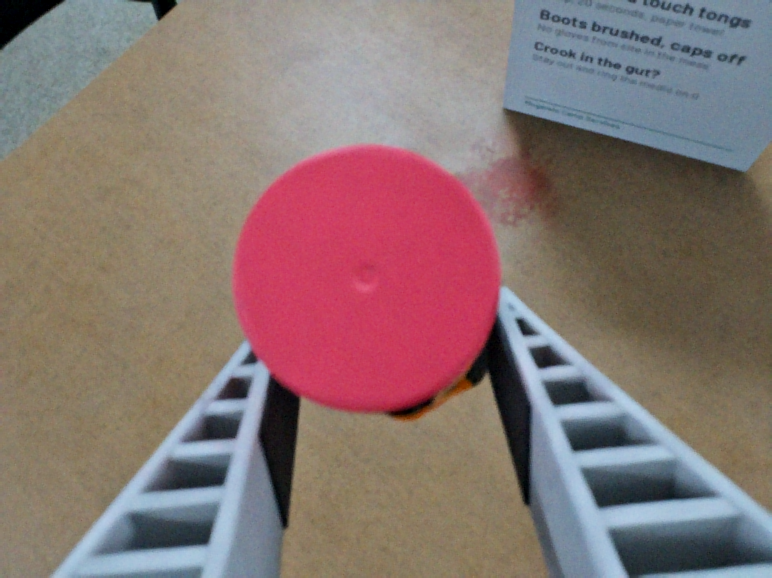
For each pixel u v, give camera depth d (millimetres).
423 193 90
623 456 91
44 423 518
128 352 532
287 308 90
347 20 628
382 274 90
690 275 505
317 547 464
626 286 507
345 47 617
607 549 77
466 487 468
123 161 598
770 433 459
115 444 506
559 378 109
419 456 479
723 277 502
